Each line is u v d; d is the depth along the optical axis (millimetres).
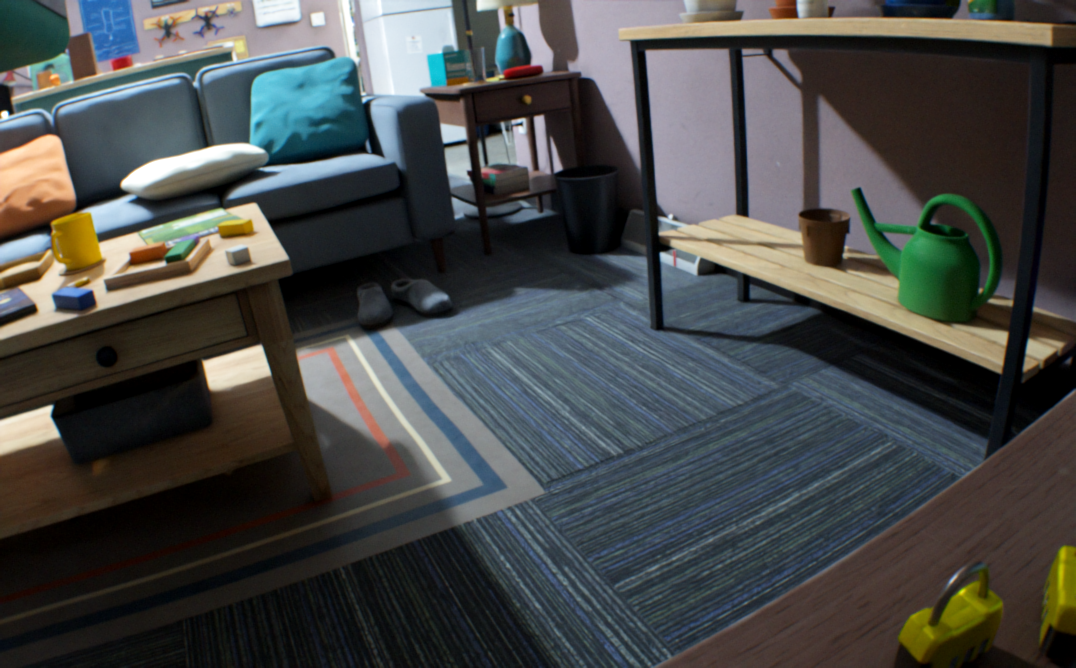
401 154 2187
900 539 235
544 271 2308
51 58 441
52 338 934
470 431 1429
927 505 249
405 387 1644
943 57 1242
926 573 217
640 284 2100
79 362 996
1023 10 1044
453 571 1050
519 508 1181
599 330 1824
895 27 898
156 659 901
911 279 1122
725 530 1062
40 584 1056
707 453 1262
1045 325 1035
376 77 5212
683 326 1787
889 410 1303
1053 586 177
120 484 1115
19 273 1192
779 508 1090
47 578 1072
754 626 211
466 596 997
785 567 966
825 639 200
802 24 1055
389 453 1383
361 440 1440
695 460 1247
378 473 1320
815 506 1080
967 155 1265
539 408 1489
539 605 965
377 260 2656
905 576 218
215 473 1155
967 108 1231
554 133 2855
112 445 1202
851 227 1617
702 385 1496
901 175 1437
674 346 1687
